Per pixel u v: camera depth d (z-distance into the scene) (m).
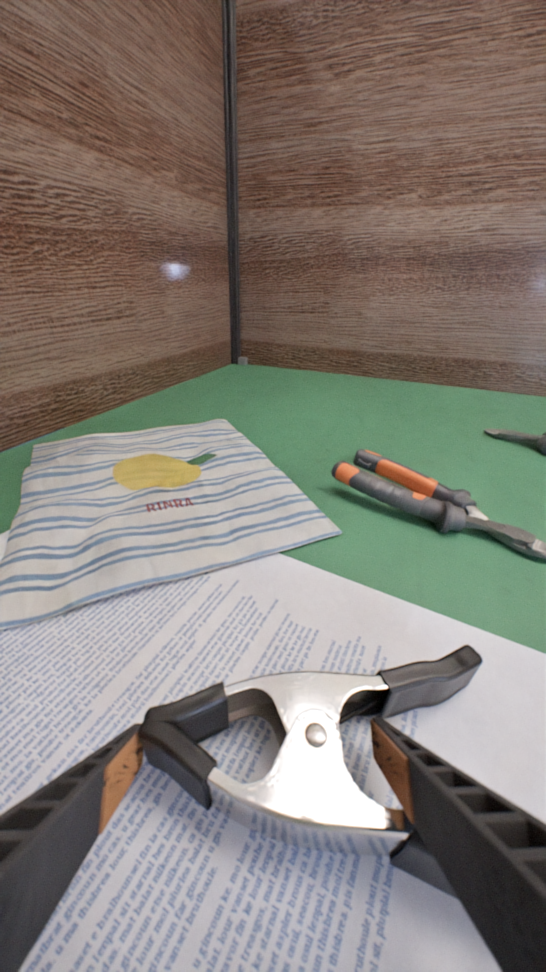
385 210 0.653
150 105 0.493
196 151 0.604
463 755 0.149
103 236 0.467
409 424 0.526
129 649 0.189
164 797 0.134
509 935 0.064
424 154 0.598
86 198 0.433
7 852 0.072
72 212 0.420
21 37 0.333
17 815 0.083
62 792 0.095
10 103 0.337
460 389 0.731
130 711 0.161
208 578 0.236
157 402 0.585
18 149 0.352
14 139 0.347
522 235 0.602
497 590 0.235
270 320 0.825
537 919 0.058
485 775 0.143
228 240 0.757
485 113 0.550
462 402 0.643
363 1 0.539
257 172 0.696
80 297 0.454
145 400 0.593
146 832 0.125
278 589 0.230
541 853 0.067
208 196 0.663
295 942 0.104
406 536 0.284
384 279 0.705
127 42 0.438
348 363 0.808
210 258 0.712
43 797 0.090
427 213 0.633
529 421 0.558
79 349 0.469
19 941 0.067
